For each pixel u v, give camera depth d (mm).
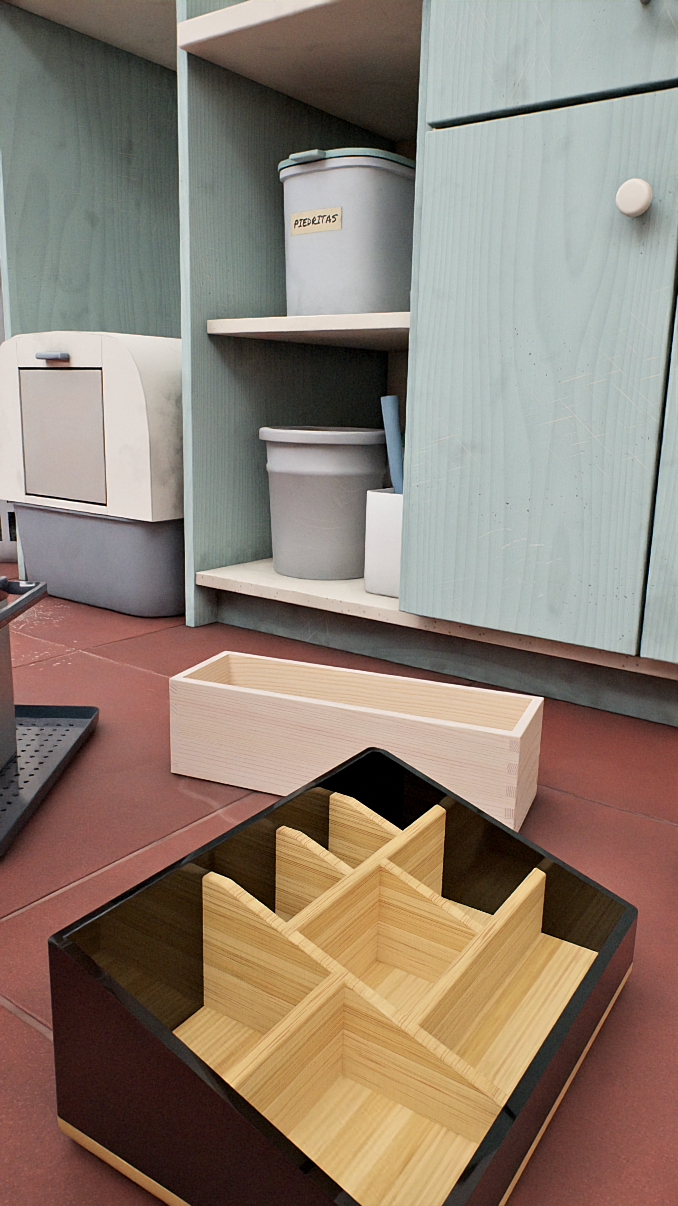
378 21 991
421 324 947
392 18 982
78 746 810
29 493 1494
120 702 954
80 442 1284
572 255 840
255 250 1245
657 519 834
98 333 1224
